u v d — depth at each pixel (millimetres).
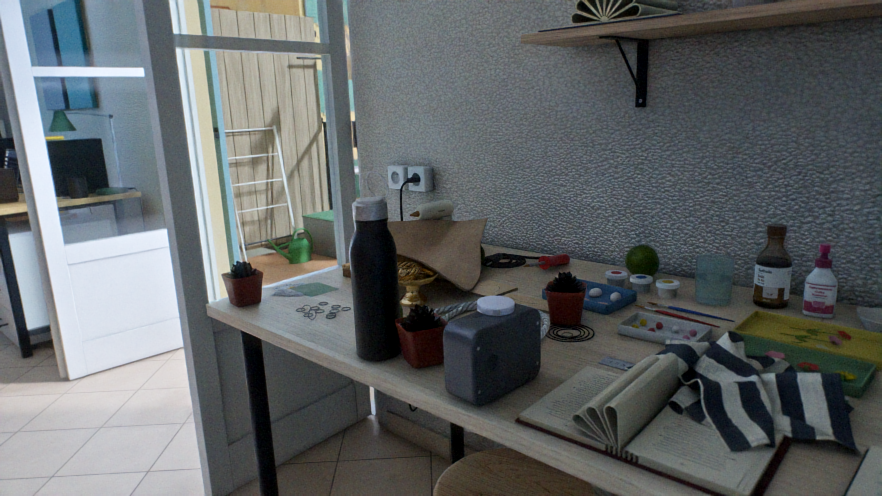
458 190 1738
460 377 785
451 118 1704
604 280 1315
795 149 1139
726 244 1258
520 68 1518
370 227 904
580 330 1038
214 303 1256
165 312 2928
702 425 702
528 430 730
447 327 794
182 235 1628
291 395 1991
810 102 1108
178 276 1648
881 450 646
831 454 660
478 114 1636
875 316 1022
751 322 1036
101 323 2735
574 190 1479
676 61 1256
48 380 2694
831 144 1099
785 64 1124
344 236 2068
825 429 706
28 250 2958
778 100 1143
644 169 1348
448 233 1484
